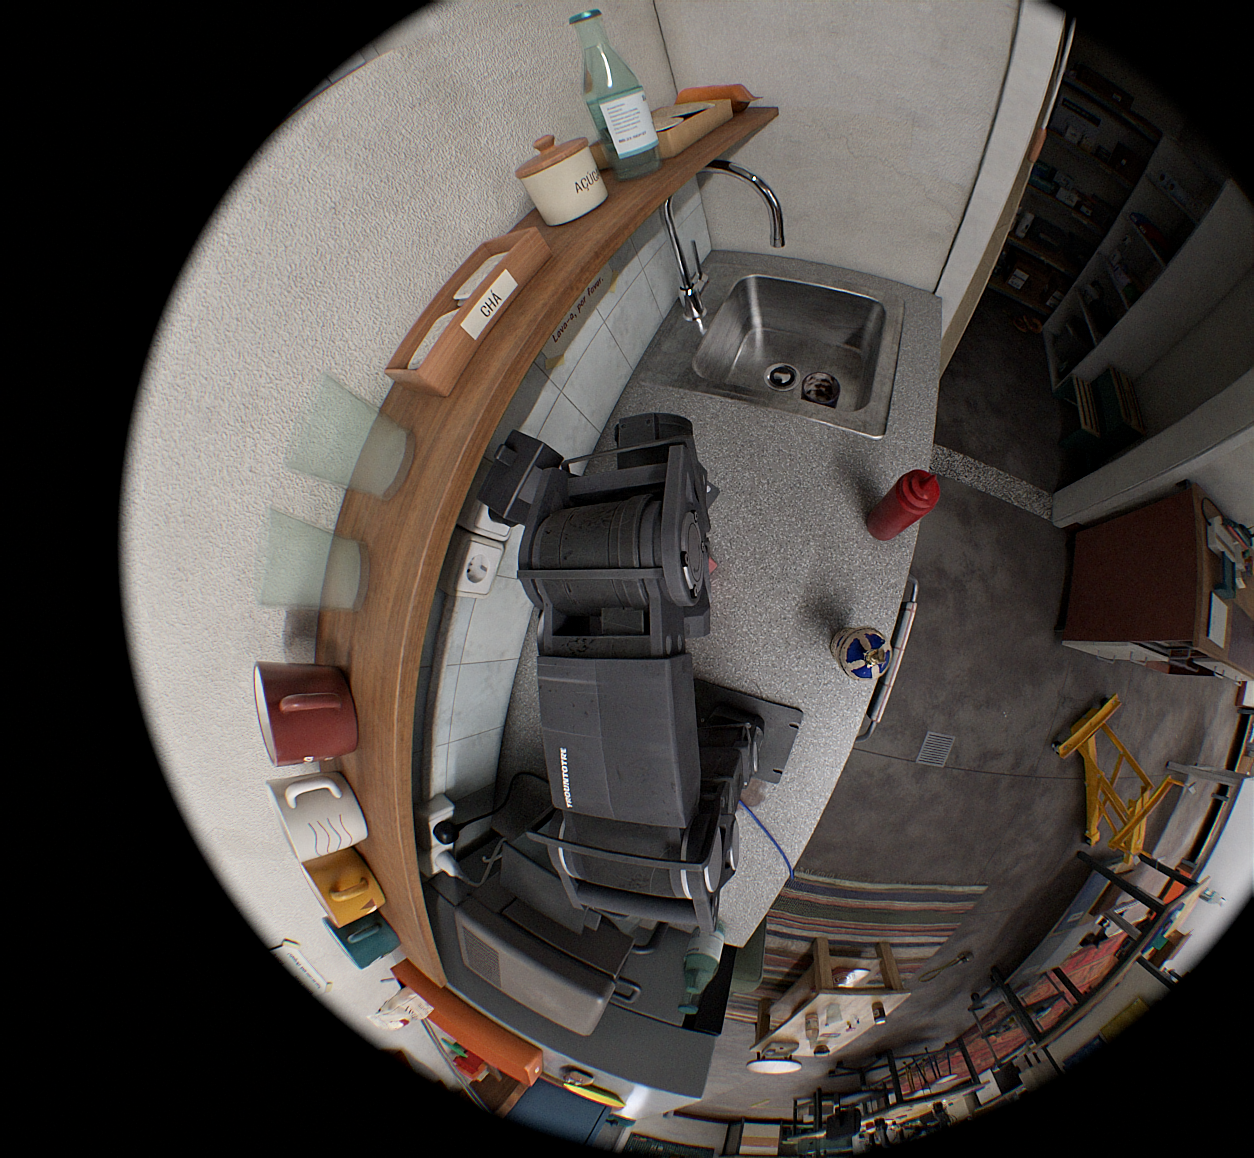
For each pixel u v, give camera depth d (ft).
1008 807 3.535
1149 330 2.234
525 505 0.818
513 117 0.461
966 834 3.549
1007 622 4.204
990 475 4.653
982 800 3.656
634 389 2.108
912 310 2.048
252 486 0.301
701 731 1.224
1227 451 1.037
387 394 0.709
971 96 0.501
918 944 3.001
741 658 1.715
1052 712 3.779
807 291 2.246
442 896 0.814
